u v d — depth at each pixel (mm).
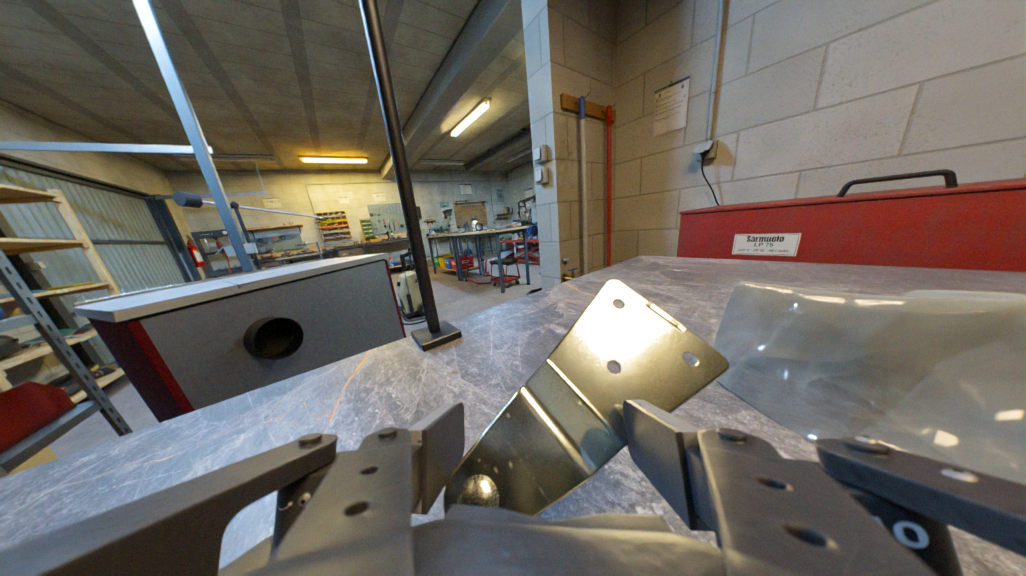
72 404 762
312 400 239
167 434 212
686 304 356
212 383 687
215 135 3150
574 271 1333
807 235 569
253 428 208
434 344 319
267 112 2826
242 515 137
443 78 2478
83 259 2349
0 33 1444
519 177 7691
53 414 706
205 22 1623
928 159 638
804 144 813
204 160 1473
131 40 1655
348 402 230
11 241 1412
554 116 1051
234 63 2023
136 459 186
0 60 1618
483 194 7763
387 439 58
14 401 633
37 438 627
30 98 2001
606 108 1179
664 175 1196
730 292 379
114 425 840
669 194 1201
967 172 599
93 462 187
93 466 183
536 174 1159
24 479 177
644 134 1218
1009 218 376
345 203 5658
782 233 603
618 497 125
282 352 856
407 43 2102
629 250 1452
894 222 467
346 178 5573
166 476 168
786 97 817
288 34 1830
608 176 1265
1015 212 371
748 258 671
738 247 683
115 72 1898
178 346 626
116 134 2749
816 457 129
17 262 1734
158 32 1276
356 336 1155
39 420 671
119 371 1881
